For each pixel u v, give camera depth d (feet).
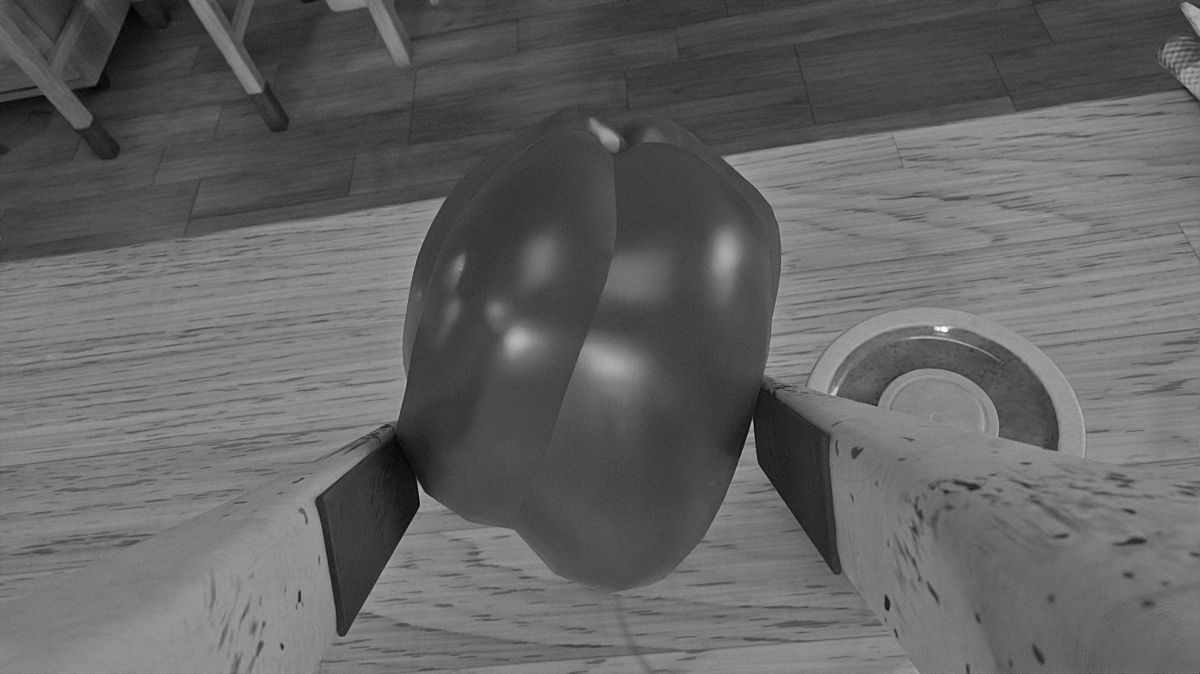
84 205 4.853
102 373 1.047
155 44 5.652
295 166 4.719
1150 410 0.793
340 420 0.946
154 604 0.231
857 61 4.398
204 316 1.069
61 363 1.068
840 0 4.686
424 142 4.641
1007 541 0.205
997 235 0.929
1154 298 0.855
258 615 0.277
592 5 5.055
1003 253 0.915
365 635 0.805
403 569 0.835
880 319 0.609
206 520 0.314
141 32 5.764
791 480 0.411
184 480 0.938
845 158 1.028
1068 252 0.901
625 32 4.860
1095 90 4.010
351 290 1.050
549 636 0.775
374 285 1.048
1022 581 0.192
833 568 0.351
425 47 5.114
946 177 0.985
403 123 4.760
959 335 0.594
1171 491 0.217
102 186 4.920
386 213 1.114
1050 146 0.984
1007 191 0.959
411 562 0.838
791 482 0.412
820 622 0.740
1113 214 0.918
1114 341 0.837
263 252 1.114
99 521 0.928
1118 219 0.913
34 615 0.229
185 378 1.019
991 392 0.568
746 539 0.792
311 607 0.323
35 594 0.248
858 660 0.718
